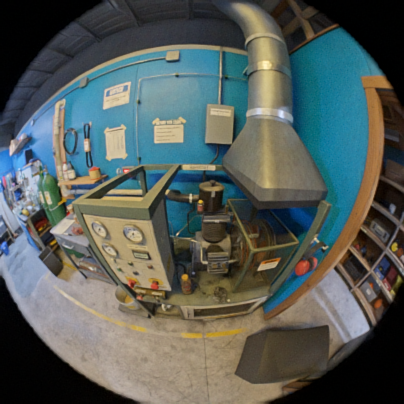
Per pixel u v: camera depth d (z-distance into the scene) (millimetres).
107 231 336
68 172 803
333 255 376
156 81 723
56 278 694
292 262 513
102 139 871
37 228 799
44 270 638
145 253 373
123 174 622
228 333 710
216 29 548
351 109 219
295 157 389
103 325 536
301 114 605
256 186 385
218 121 807
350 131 275
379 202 544
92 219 319
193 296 662
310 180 372
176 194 676
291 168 375
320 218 380
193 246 786
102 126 822
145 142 933
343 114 282
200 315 761
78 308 550
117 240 355
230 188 1139
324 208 362
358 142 244
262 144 415
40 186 718
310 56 275
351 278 692
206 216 655
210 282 770
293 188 356
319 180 381
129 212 308
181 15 391
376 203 559
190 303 612
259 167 395
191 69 699
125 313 777
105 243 354
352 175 313
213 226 682
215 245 706
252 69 392
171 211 1205
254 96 455
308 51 258
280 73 333
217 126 822
